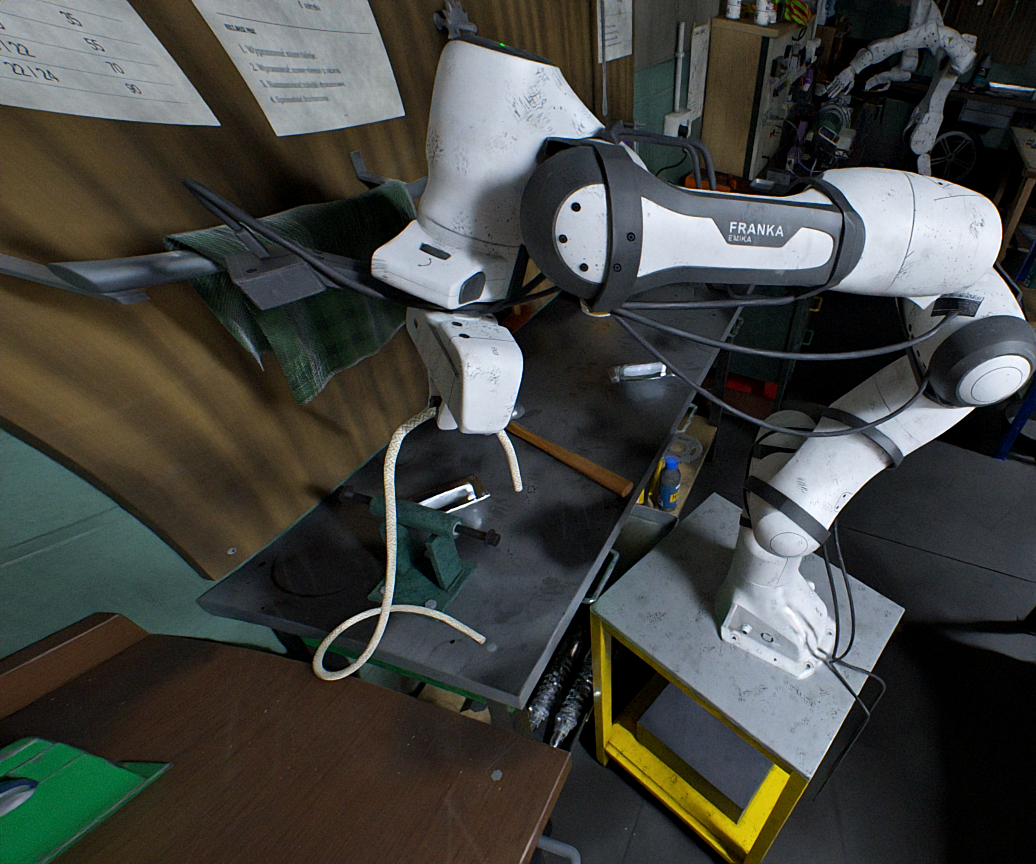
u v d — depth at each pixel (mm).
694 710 1375
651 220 389
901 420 698
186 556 771
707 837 1289
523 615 843
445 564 825
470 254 448
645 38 1652
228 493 780
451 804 652
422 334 546
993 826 1510
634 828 1398
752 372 2209
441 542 800
